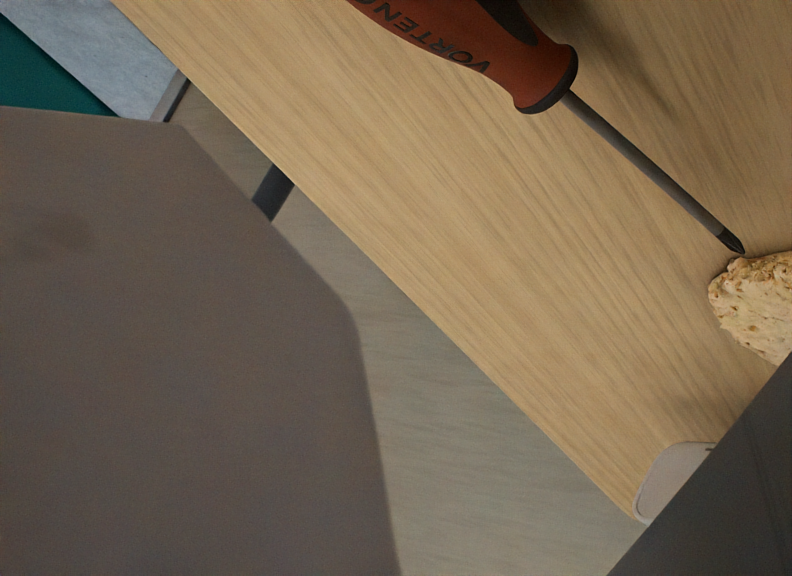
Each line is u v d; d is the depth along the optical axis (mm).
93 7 1794
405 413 764
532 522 664
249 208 55
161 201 52
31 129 56
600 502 647
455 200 322
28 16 1909
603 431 466
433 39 208
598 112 252
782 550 76
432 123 286
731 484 87
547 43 217
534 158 282
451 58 214
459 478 711
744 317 298
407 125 292
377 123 297
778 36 202
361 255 872
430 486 720
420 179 318
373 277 851
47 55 590
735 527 84
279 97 304
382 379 792
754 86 219
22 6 1881
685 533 91
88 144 56
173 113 1148
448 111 278
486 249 345
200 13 278
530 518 667
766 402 87
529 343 405
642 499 361
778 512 79
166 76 1935
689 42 215
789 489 79
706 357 354
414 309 811
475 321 405
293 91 298
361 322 833
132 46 1876
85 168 53
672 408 409
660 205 279
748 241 277
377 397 785
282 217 951
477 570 667
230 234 51
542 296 361
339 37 265
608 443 479
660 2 208
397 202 338
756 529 81
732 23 204
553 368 419
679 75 227
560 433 492
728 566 83
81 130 58
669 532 94
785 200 253
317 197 357
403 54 261
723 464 90
